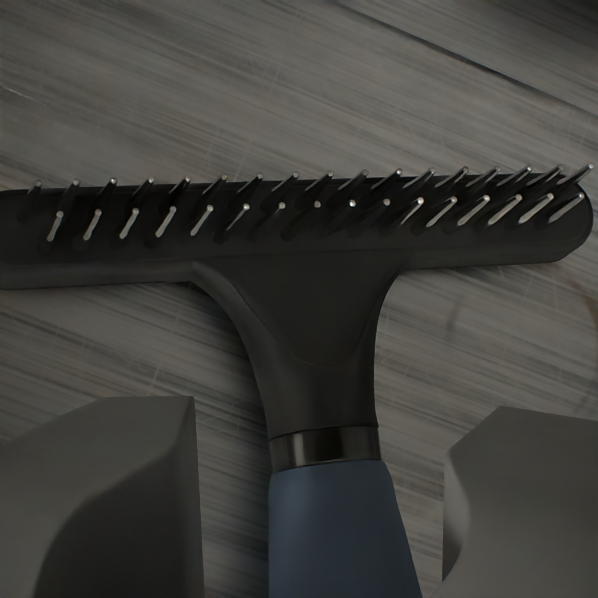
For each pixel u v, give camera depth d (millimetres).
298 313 318
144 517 174
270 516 313
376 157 347
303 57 346
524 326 350
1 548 150
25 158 323
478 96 357
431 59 355
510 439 183
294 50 345
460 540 164
